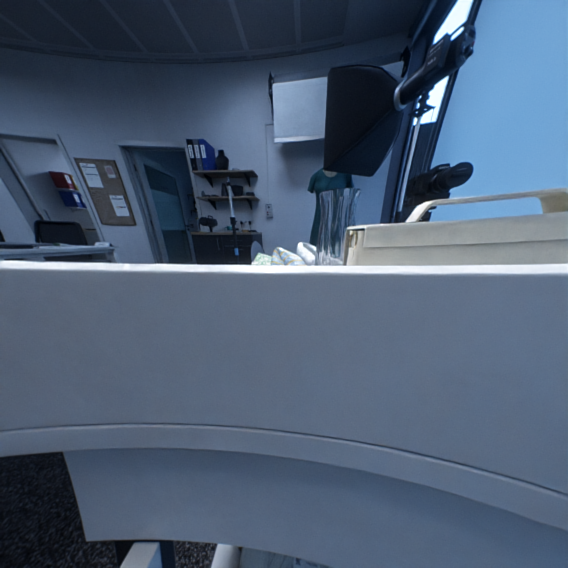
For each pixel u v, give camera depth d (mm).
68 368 132
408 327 99
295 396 121
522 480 118
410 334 100
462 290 90
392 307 96
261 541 184
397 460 125
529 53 1069
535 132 978
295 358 112
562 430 105
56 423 147
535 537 142
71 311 119
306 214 2768
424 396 110
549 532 139
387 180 2540
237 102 2485
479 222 165
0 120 2904
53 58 2629
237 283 102
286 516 172
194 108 2561
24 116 2852
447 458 120
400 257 177
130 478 179
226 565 433
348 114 1379
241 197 2554
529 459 112
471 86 1347
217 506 179
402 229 167
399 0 1957
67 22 2250
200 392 129
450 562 159
